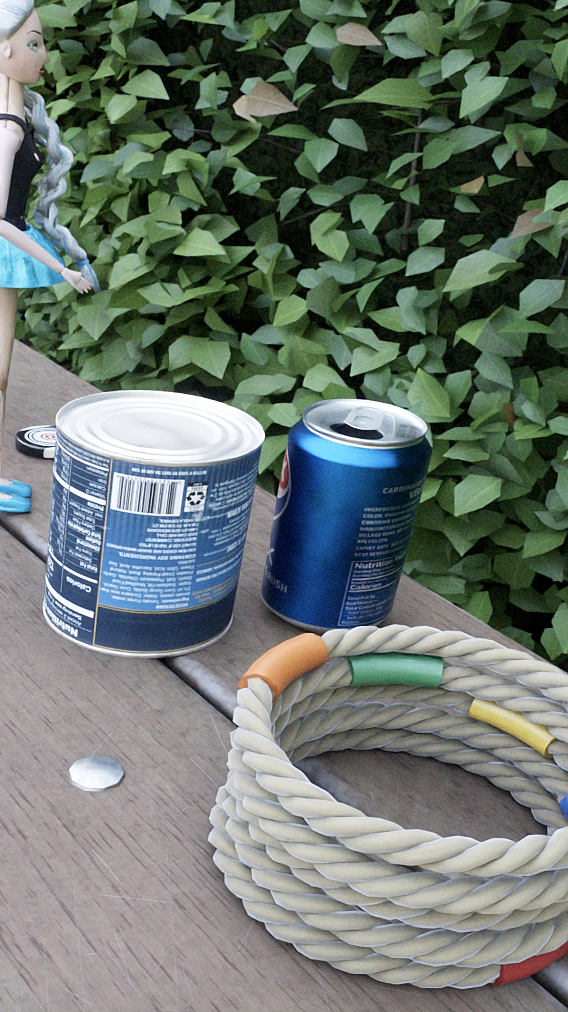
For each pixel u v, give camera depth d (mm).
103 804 414
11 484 633
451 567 1093
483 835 423
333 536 505
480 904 327
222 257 1191
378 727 461
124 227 1241
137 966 348
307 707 432
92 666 494
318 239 1069
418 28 938
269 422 1129
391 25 958
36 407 771
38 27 503
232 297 1214
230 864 379
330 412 518
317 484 496
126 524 469
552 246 843
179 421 504
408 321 1020
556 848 330
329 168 1215
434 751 456
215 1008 338
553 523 970
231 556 502
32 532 605
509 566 1037
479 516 1011
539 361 1066
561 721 415
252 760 354
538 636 1352
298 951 359
